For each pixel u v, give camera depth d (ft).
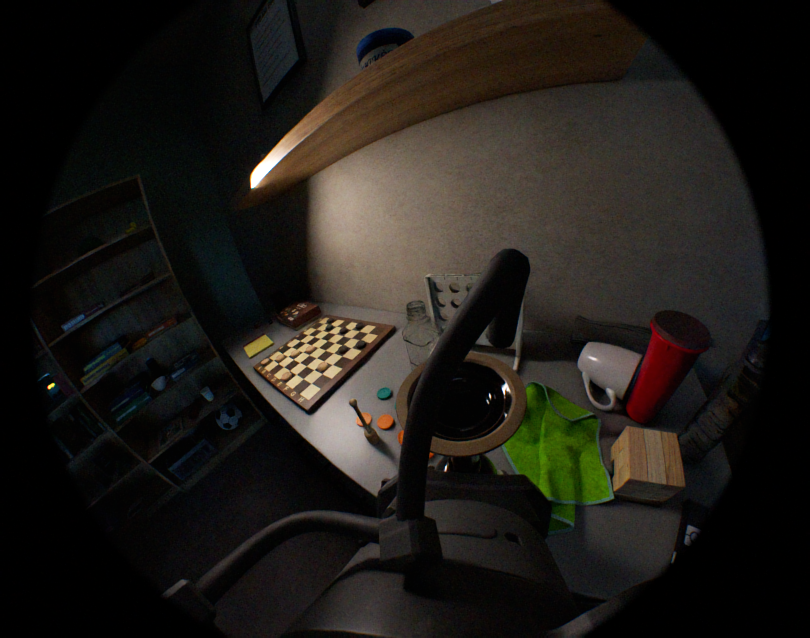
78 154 1.381
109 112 1.586
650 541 0.311
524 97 0.913
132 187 2.317
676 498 0.368
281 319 2.868
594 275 1.198
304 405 1.422
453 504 0.228
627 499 0.485
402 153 1.561
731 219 0.458
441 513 0.209
